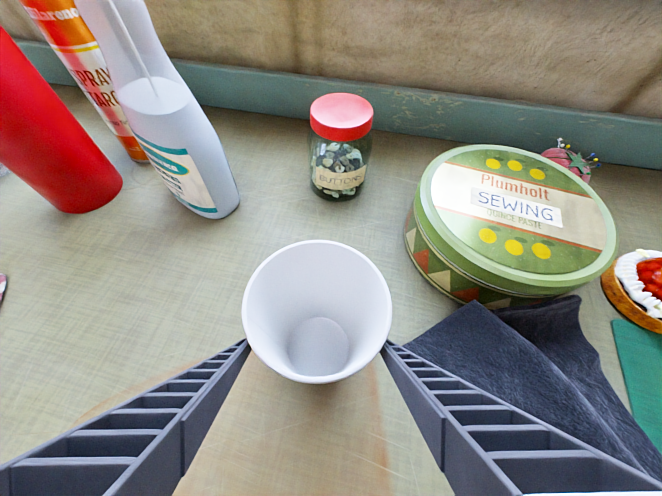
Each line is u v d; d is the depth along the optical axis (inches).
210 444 7.93
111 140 15.33
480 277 8.56
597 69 12.22
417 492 7.40
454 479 2.81
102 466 2.27
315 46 13.96
